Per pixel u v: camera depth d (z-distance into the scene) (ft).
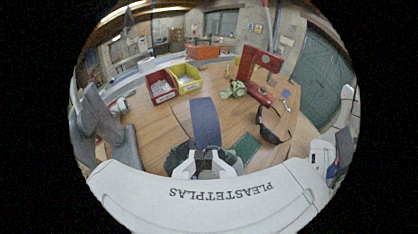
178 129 0.766
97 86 4.913
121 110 0.669
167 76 1.145
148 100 0.979
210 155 0.283
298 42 2.894
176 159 0.563
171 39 11.523
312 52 2.809
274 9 2.337
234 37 7.043
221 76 1.533
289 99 1.340
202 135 0.397
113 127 0.387
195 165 0.267
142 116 0.804
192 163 0.247
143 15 4.619
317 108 4.254
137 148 0.543
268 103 1.034
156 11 4.962
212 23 7.647
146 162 0.512
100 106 0.263
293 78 5.442
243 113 0.971
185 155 0.545
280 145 0.718
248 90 1.190
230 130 0.812
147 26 6.864
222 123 0.858
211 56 2.106
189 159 0.254
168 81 1.213
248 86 1.254
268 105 0.941
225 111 0.967
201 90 1.187
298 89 1.859
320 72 2.954
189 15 8.543
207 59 2.278
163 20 7.842
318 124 4.399
